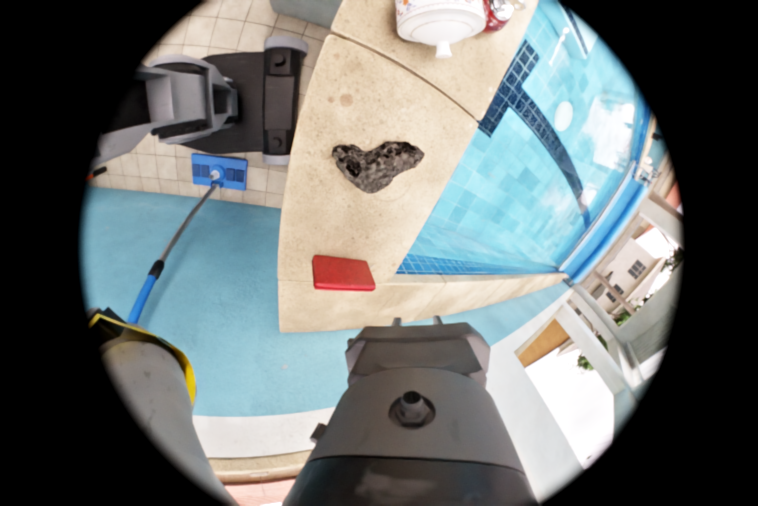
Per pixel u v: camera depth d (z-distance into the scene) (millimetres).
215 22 303
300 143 217
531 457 332
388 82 196
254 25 394
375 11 125
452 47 173
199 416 219
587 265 2189
